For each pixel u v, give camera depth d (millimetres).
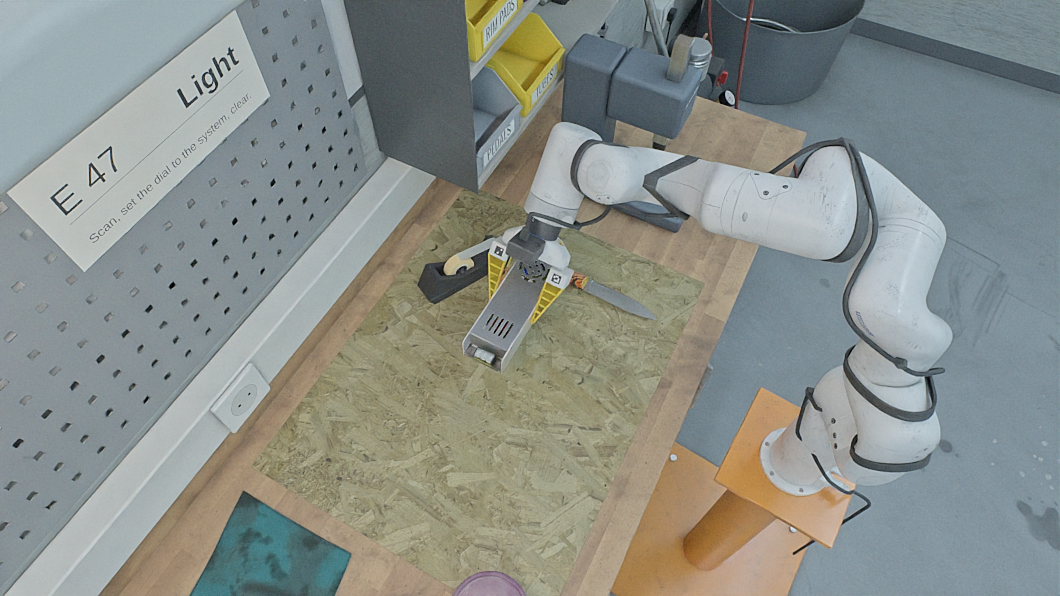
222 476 1069
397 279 1271
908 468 886
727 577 1807
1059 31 2677
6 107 147
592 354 1181
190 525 1028
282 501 1047
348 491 1053
